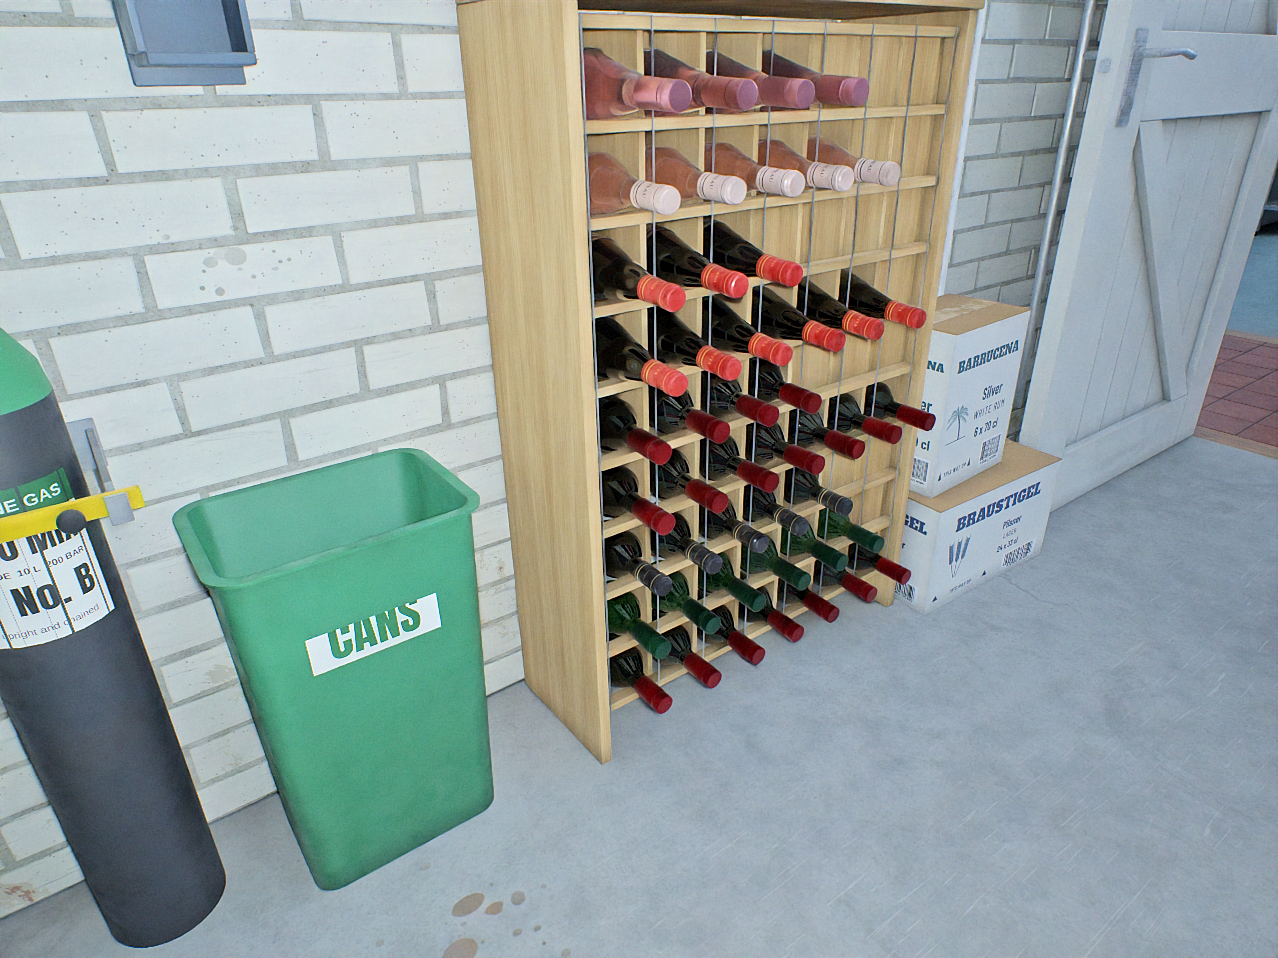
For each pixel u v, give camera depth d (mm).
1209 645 1563
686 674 1510
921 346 1445
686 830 1196
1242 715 1392
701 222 1093
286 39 929
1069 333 1761
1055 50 1805
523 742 1360
